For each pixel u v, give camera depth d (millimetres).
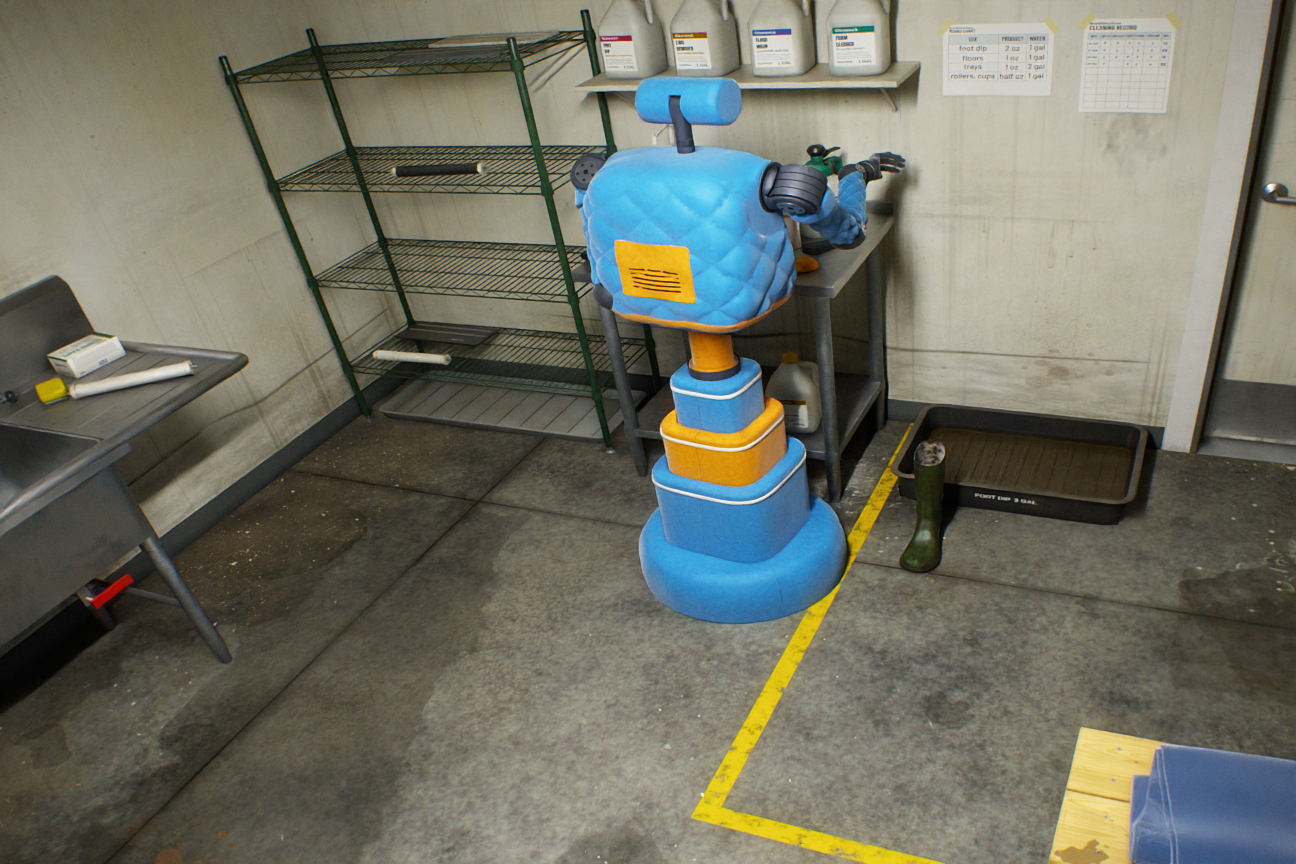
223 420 3586
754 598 2825
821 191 2219
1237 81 2577
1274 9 2432
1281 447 3307
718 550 2865
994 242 3134
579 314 3367
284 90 3554
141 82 3054
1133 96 2703
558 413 4016
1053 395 3407
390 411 4114
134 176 3100
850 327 3533
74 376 2828
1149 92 2681
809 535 2929
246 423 3682
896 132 3021
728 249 2222
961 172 3027
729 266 2245
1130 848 1690
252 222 3543
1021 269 3158
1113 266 3040
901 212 3184
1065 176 2918
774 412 2736
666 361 3942
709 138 3261
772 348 3715
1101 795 1797
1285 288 2981
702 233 2204
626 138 3371
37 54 2747
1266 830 1648
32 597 2369
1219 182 2761
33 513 2295
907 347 3500
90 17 2862
